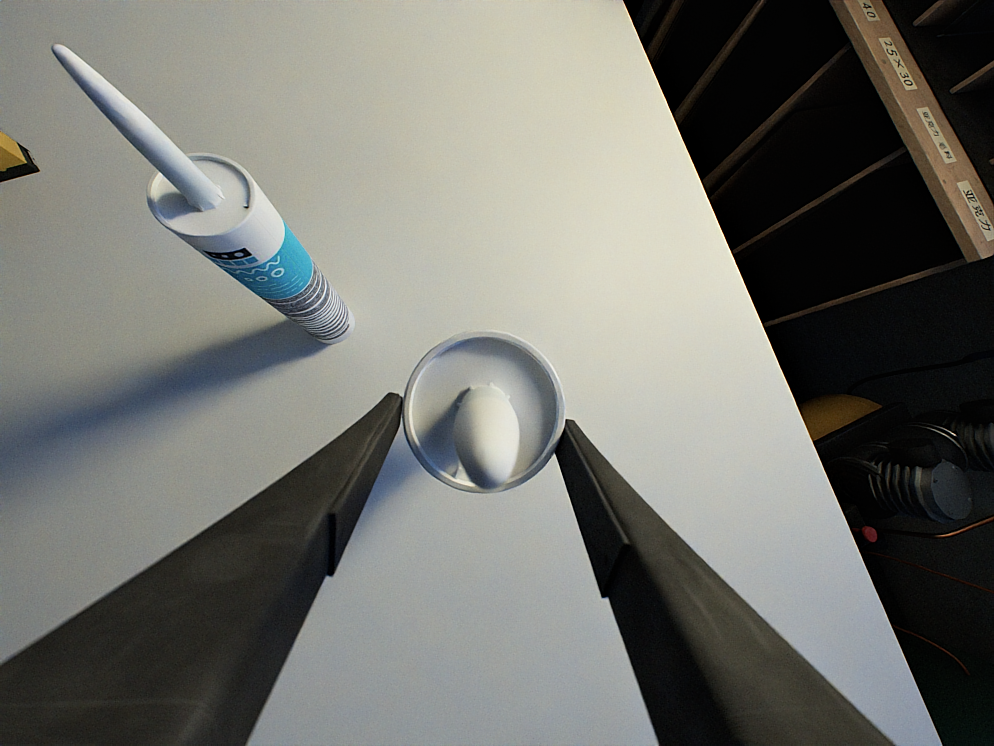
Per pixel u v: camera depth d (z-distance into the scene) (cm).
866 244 108.9
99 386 32.9
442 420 10.1
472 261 43.1
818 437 90.4
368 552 34.8
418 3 48.7
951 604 118.3
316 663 32.3
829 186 113.2
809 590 44.0
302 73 43.1
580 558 39.0
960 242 55.1
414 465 37.3
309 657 32.3
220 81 40.8
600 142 50.7
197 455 33.4
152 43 40.0
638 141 52.2
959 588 115.0
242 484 33.7
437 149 45.0
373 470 7.6
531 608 37.0
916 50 60.2
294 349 37.0
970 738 86.4
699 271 50.0
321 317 30.6
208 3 42.3
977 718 89.5
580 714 36.0
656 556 5.7
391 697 33.0
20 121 35.7
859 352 121.4
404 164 43.6
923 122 57.1
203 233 17.0
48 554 29.9
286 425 35.5
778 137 80.9
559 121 49.9
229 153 39.5
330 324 32.8
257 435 34.8
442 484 37.5
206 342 35.4
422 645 34.3
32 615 29.0
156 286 35.4
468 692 34.3
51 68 37.3
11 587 29.0
